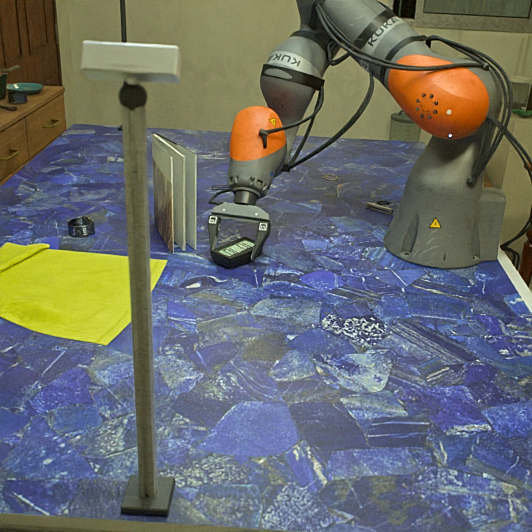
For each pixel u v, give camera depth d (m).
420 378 1.176
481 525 0.885
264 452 0.992
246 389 1.126
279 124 1.590
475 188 1.546
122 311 1.333
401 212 1.620
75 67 3.866
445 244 1.561
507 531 0.877
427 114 1.438
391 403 1.109
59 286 1.414
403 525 0.879
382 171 2.215
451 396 1.133
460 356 1.244
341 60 1.591
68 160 2.178
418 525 0.880
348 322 1.337
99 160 2.191
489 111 1.463
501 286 1.506
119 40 3.786
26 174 2.040
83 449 0.981
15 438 0.996
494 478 0.964
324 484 0.939
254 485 0.931
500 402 1.124
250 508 0.894
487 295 1.464
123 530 0.874
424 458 0.995
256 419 1.058
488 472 0.974
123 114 0.671
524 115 3.464
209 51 3.780
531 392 1.153
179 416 1.057
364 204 1.933
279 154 1.591
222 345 1.243
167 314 1.335
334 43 1.683
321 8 1.578
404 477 0.958
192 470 0.952
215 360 1.199
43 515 0.870
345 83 3.807
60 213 1.776
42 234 1.652
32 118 2.377
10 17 3.012
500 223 1.594
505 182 3.559
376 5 1.575
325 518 0.884
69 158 2.197
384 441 1.025
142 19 3.730
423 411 1.094
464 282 1.516
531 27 3.664
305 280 1.491
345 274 1.526
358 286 1.477
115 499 0.898
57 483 0.919
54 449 0.978
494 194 1.593
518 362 1.234
